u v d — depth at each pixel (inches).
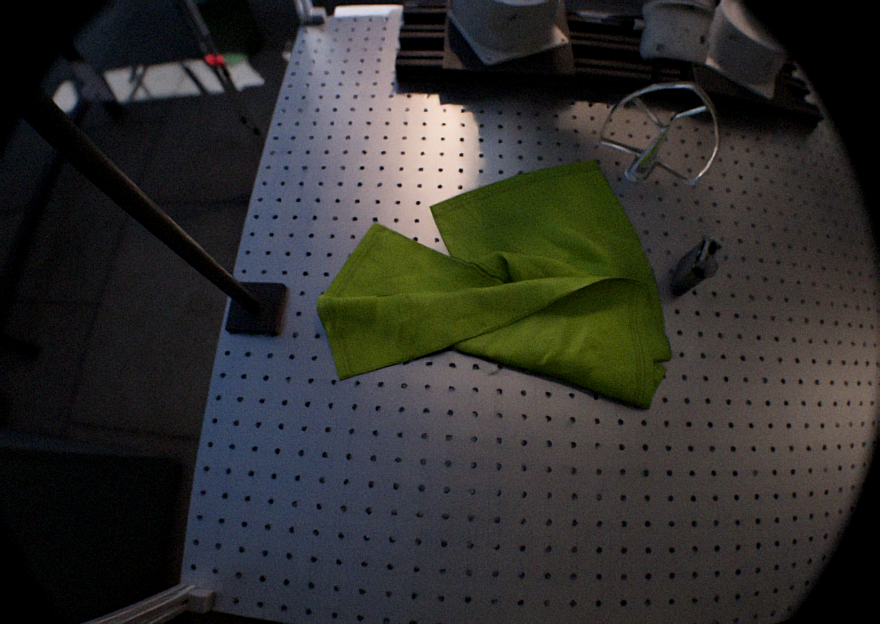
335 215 19.34
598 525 15.22
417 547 15.04
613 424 16.09
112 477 37.17
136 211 9.96
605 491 15.36
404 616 14.33
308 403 17.13
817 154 19.84
